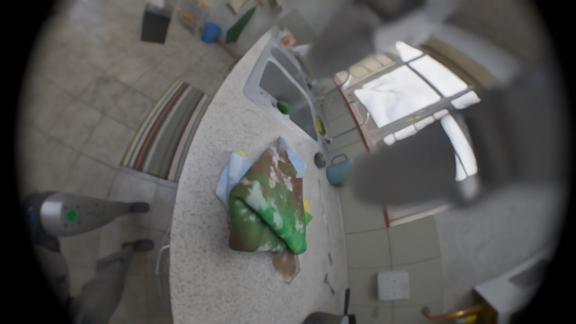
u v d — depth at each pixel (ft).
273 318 0.279
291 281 0.503
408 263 0.687
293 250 0.555
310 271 0.660
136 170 1.197
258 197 0.426
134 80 1.240
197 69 3.116
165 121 1.989
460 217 0.486
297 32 4.512
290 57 2.826
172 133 2.112
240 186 0.416
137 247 0.655
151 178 1.447
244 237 0.361
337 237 1.234
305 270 0.631
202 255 0.276
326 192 1.409
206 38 3.405
